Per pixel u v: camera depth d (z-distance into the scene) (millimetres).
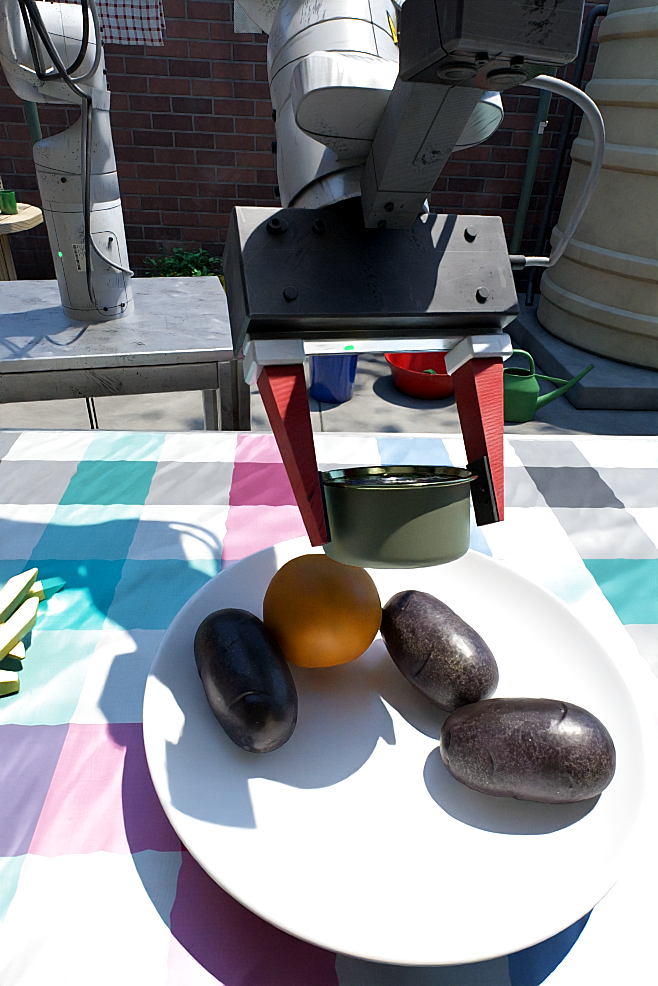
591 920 274
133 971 251
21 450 590
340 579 343
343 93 236
